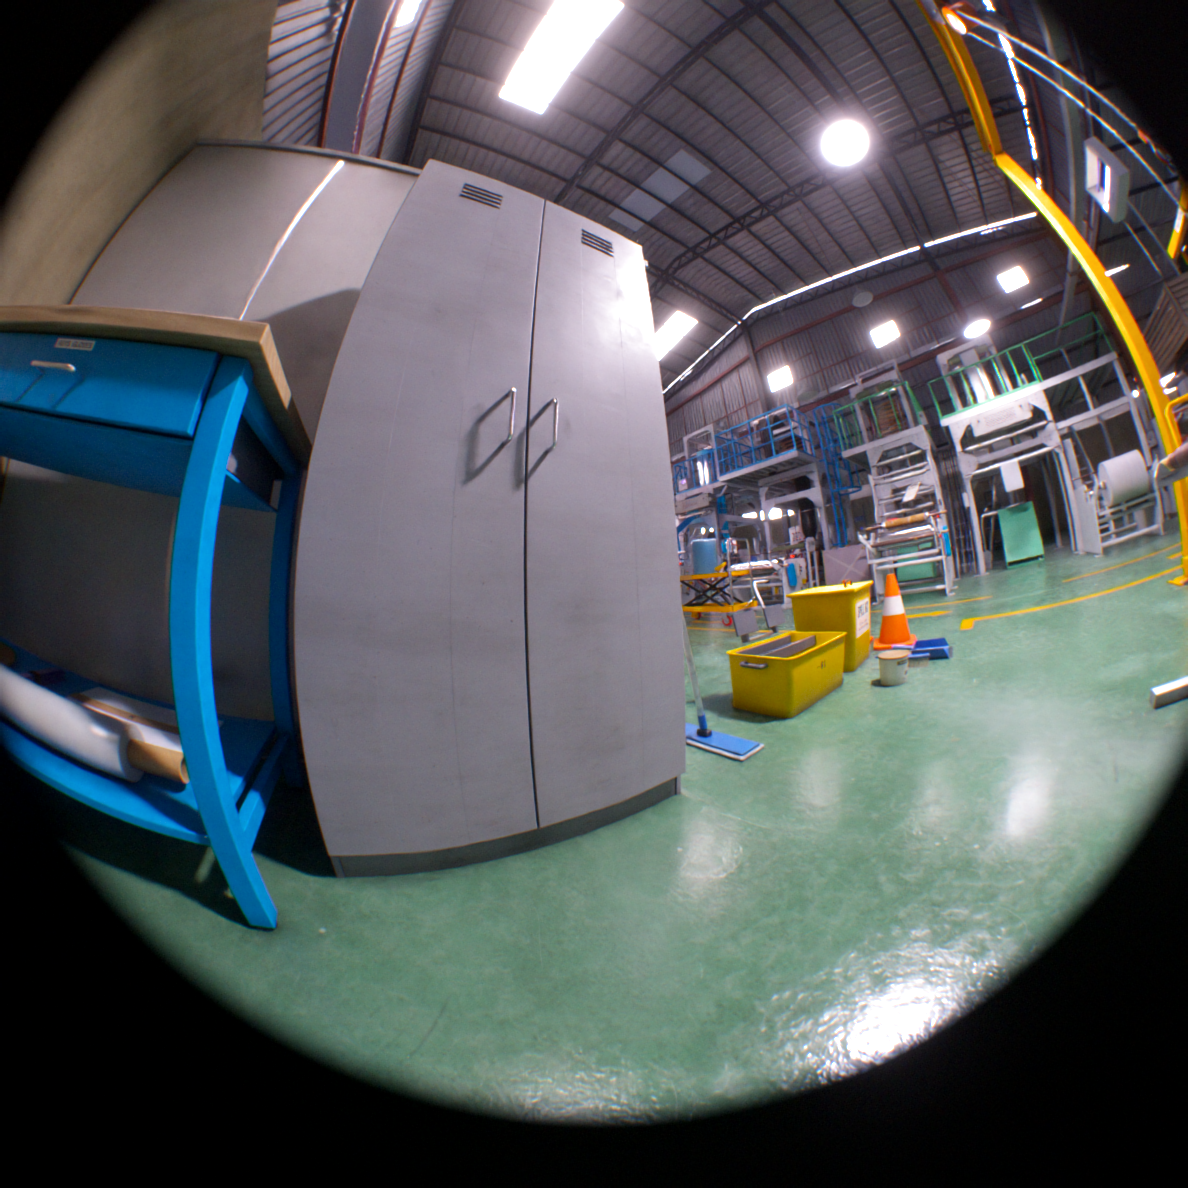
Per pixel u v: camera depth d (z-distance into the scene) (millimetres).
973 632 1326
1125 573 724
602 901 346
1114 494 1230
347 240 1101
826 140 1671
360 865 319
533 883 388
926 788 419
